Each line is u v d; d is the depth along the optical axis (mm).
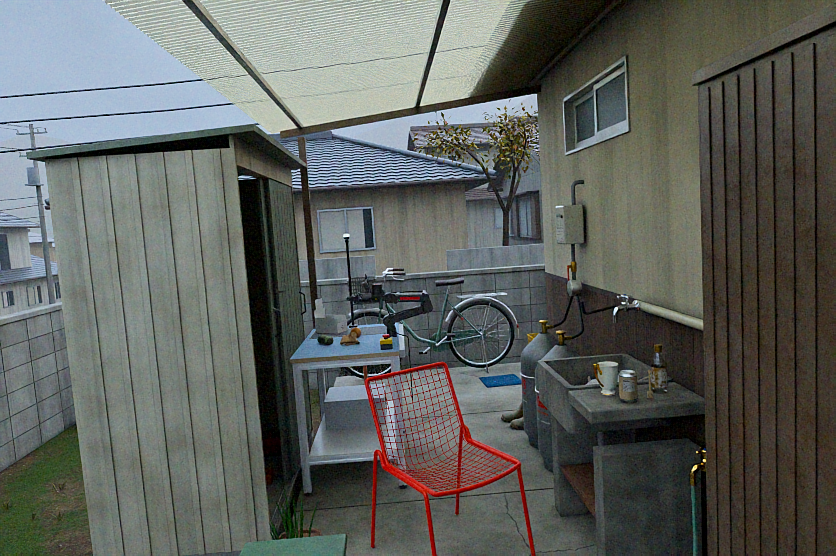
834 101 1309
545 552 2640
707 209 1861
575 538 2737
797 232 1467
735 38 1944
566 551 2637
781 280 1540
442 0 2224
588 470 2834
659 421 2527
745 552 1790
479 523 2931
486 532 2842
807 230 1423
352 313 4167
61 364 5990
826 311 1387
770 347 1596
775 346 1578
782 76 1480
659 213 2577
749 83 1604
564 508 2938
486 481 2404
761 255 1616
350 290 4152
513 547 2697
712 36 2076
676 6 2305
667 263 2536
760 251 1619
